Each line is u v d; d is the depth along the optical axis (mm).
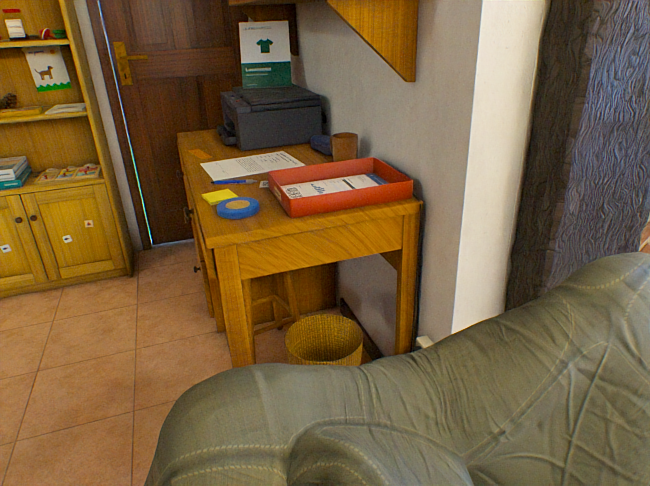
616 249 1094
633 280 420
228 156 1659
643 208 1055
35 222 2192
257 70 1930
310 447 301
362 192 1160
